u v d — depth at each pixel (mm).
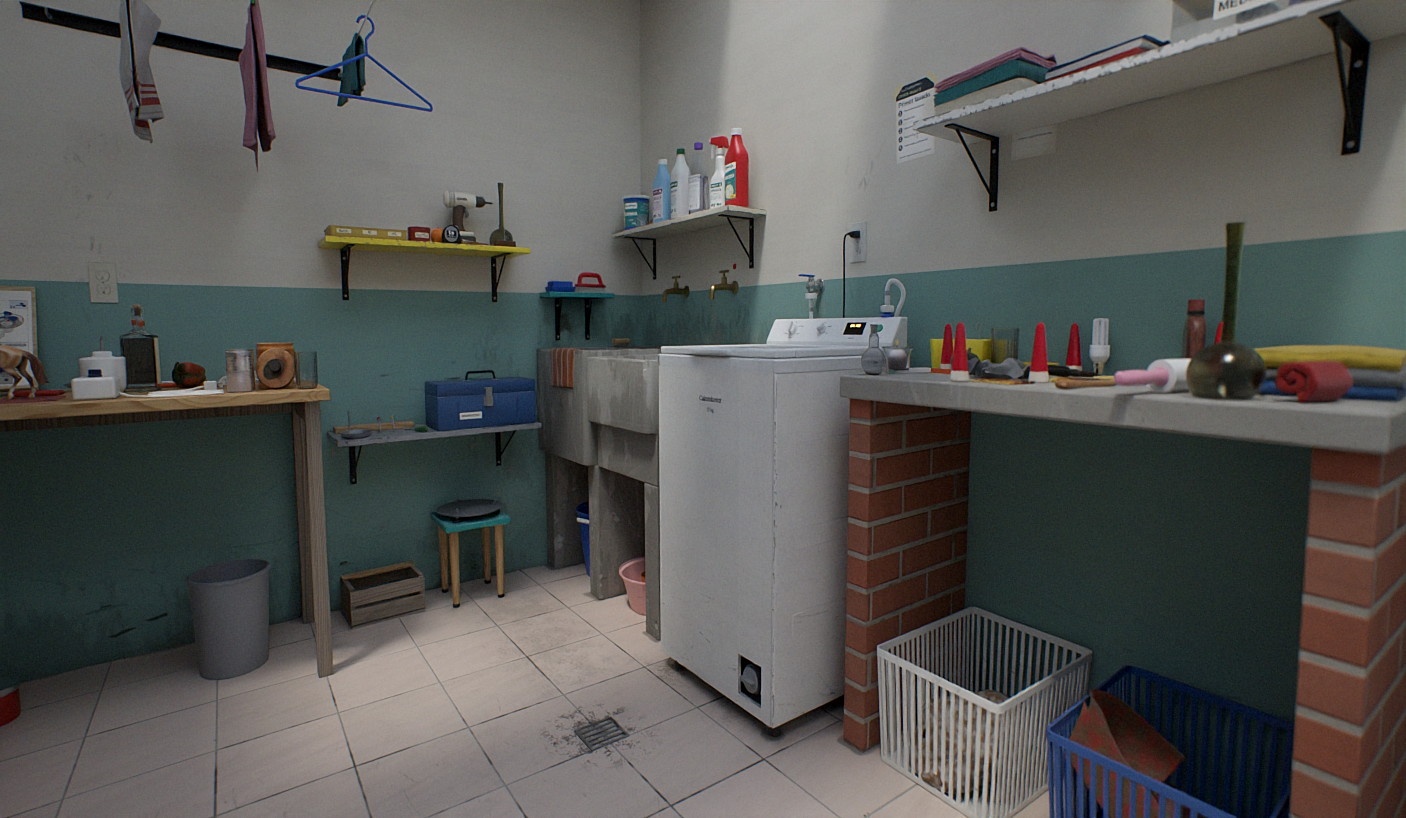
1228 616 1479
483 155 2933
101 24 2181
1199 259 1487
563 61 3120
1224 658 1490
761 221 2677
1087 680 1681
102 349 1985
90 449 2235
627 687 2112
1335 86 1302
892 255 2167
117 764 1752
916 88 2058
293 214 2528
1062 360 1742
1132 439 1616
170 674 2205
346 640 2437
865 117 2226
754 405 1790
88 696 2083
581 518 2984
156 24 1992
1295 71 1346
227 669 2166
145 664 2275
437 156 2820
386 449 2780
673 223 2841
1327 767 1015
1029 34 1767
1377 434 930
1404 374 1045
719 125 2863
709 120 2917
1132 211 1590
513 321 3065
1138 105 1569
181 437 2374
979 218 1912
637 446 2477
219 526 2457
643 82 3339
